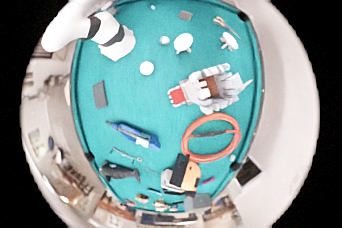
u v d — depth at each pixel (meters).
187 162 0.366
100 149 0.467
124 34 0.215
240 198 0.814
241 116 0.396
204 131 0.418
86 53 0.292
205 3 0.200
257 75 0.295
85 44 0.268
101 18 0.083
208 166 0.488
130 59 0.329
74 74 0.290
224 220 1.941
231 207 1.241
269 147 0.660
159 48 0.317
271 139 0.652
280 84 0.457
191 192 0.375
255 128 0.374
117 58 0.317
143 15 0.251
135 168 0.489
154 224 2.015
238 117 0.397
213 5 0.199
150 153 0.455
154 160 0.469
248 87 0.351
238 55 0.306
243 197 0.756
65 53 0.414
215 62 0.329
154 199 0.645
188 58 0.329
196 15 0.249
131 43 0.287
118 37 0.199
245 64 0.316
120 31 0.185
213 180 0.508
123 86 0.362
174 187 0.396
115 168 0.452
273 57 0.430
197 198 0.550
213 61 0.328
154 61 0.334
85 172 1.816
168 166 0.482
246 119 0.401
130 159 0.474
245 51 0.291
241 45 0.283
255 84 0.336
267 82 0.723
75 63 0.268
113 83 0.357
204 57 0.325
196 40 0.302
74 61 0.262
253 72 0.323
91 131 0.431
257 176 0.517
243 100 0.372
